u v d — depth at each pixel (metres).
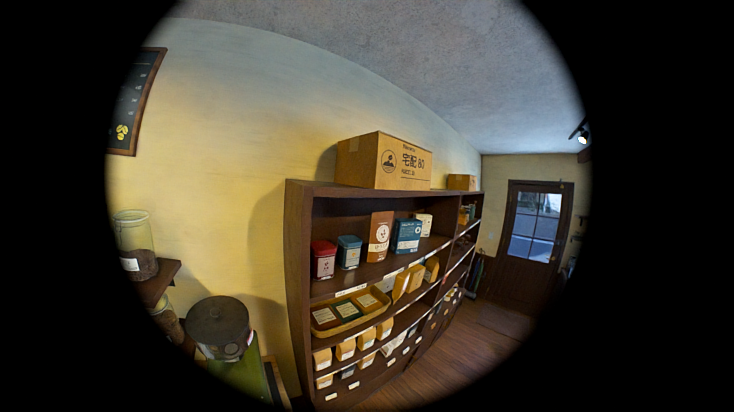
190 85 0.307
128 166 0.197
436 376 0.584
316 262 0.387
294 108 0.516
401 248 0.599
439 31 0.369
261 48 0.423
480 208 1.240
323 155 0.585
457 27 0.323
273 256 0.484
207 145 0.365
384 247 0.540
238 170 0.425
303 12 0.356
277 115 0.486
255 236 0.453
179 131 0.306
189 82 0.303
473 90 0.646
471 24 0.287
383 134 0.414
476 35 0.321
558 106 0.389
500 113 0.761
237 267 0.410
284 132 0.503
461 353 0.757
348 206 0.639
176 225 0.302
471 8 0.230
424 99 0.892
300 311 0.301
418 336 0.711
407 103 0.858
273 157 0.487
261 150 0.464
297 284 0.318
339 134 0.619
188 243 0.321
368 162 0.431
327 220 0.590
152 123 0.244
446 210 0.826
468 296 1.644
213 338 0.164
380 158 0.409
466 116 0.969
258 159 0.460
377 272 0.455
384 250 0.542
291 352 0.481
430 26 0.360
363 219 0.684
